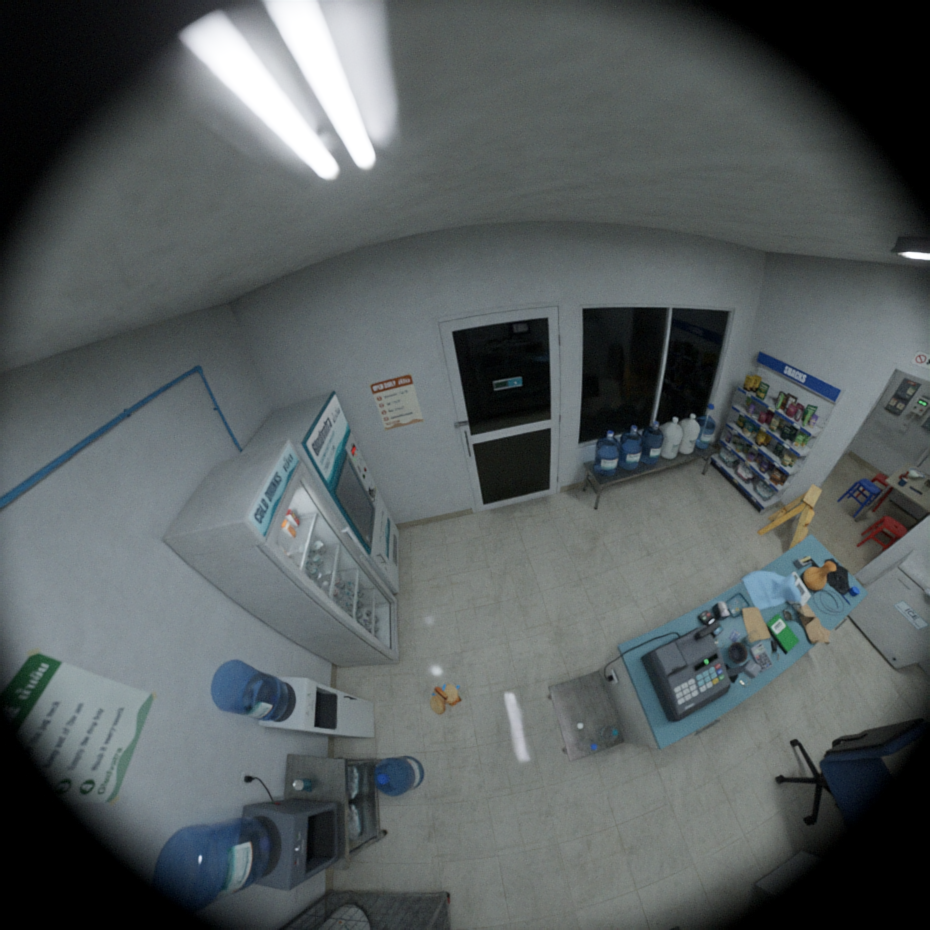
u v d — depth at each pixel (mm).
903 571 871
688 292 2035
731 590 1267
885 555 1158
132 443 807
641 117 280
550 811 1088
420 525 3372
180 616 879
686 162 429
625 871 704
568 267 1874
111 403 700
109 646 510
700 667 901
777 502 2411
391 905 610
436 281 1843
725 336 2400
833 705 914
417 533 3282
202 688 828
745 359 2565
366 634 1666
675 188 651
